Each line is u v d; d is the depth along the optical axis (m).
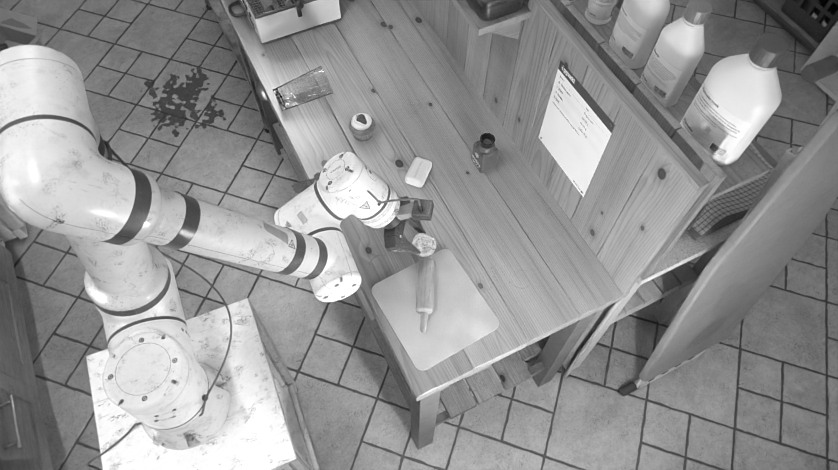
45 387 2.274
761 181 1.685
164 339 1.262
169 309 1.335
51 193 0.777
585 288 1.568
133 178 0.872
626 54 1.371
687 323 1.788
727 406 2.284
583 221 1.602
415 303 1.536
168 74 3.058
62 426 2.206
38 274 2.501
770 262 1.713
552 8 1.381
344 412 2.246
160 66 3.083
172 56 3.122
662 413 2.266
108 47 3.141
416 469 2.153
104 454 1.418
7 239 2.526
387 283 1.562
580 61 1.340
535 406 2.272
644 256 1.406
